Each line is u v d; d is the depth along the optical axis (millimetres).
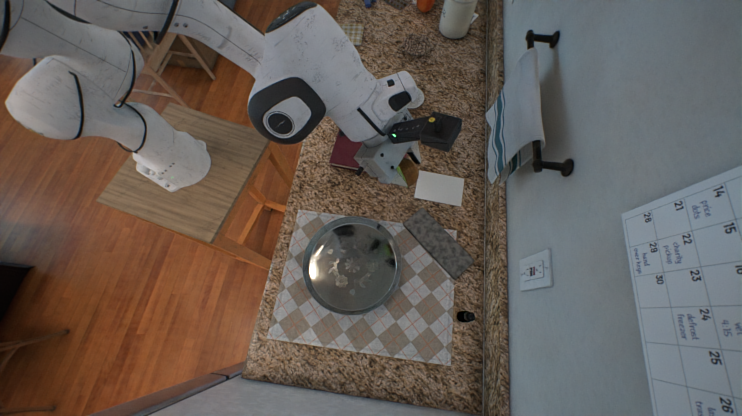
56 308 1627
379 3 1178
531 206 637
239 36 407
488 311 747
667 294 301
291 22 314
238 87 2175
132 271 1701
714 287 260
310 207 871
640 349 336
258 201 1685
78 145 1990
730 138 273
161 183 844
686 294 283
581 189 477
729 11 289
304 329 753
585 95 500
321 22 326
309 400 624
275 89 356
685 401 271
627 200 382
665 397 289
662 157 340
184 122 929
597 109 464
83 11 284
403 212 868
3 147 1978
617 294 378
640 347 336
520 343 607
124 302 1642
